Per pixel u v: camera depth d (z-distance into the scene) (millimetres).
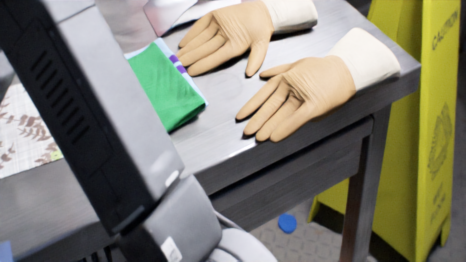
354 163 913
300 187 865
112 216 436
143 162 427
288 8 882
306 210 1911
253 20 855
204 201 444
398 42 1401
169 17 935
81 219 641
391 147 1542
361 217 989
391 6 1372
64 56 415
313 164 857
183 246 426
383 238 1696
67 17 421
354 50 793
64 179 684
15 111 772
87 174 442
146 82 799
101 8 962
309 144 782
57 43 414
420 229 1577
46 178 686
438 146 1543
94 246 655
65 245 631
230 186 744
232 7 877
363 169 937
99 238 653
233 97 790
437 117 1490
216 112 768
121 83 440
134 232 429
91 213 647
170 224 425
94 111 420
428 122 1441
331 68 760
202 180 701
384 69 782
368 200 977
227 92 798
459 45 2450
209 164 700
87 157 436
